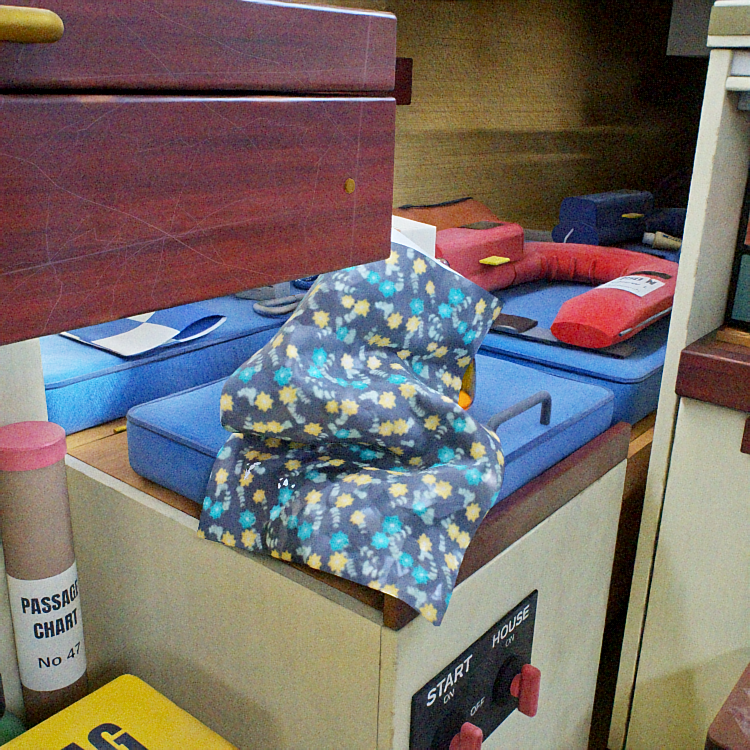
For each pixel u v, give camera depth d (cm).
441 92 179.1
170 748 62.4
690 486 86.3
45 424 76.1
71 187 32.5
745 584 85.2
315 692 67.5
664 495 89.3
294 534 63.8
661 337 106.7
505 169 190.4
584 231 153.4
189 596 75.8
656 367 96.6
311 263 44.0
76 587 79.3
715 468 84.2
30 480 72.5
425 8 174.5
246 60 37.6
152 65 34.0
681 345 83.2
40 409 79.3
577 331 98.1
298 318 66.5
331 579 66.2
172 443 75.6
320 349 66.5
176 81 35.1
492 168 187.7
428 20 175.5
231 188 38.6
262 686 72.0
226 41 36.5
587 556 86.4
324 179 43.3
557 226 156.8
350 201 45.3
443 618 64.8
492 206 185.4
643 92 228.6
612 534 90.9
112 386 91.8
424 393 67.0
